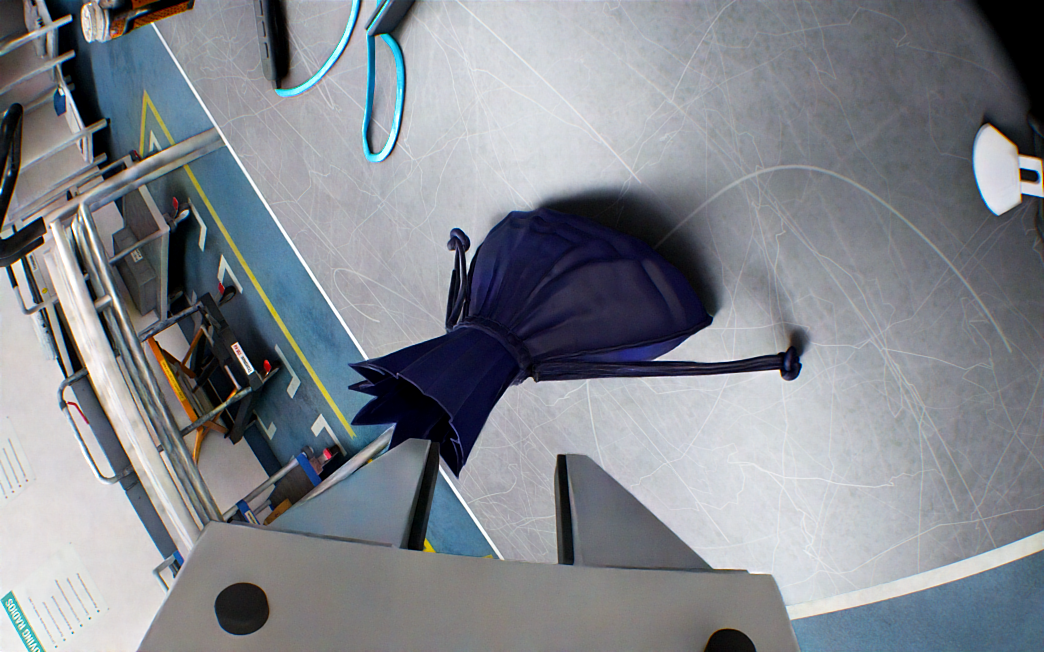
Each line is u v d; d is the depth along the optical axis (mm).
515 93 203
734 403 203
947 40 87
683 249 189
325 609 62
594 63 174
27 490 2680
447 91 224
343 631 60
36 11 2876
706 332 198
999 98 82
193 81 362
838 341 161
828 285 155
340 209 316
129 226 2972
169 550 2989
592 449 270
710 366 169
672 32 149
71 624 2611
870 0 99
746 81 142
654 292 182
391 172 272
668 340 183
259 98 316
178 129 2378
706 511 237
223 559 67
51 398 2880
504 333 177
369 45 223
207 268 2860
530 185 221
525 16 181
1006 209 89
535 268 185
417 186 265
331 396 2493
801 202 149
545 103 197
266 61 278
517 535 350
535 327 180
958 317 123
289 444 3163
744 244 171
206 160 2311
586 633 61
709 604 64
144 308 3076
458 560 69
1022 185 82
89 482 2883
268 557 68
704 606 64
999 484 128
